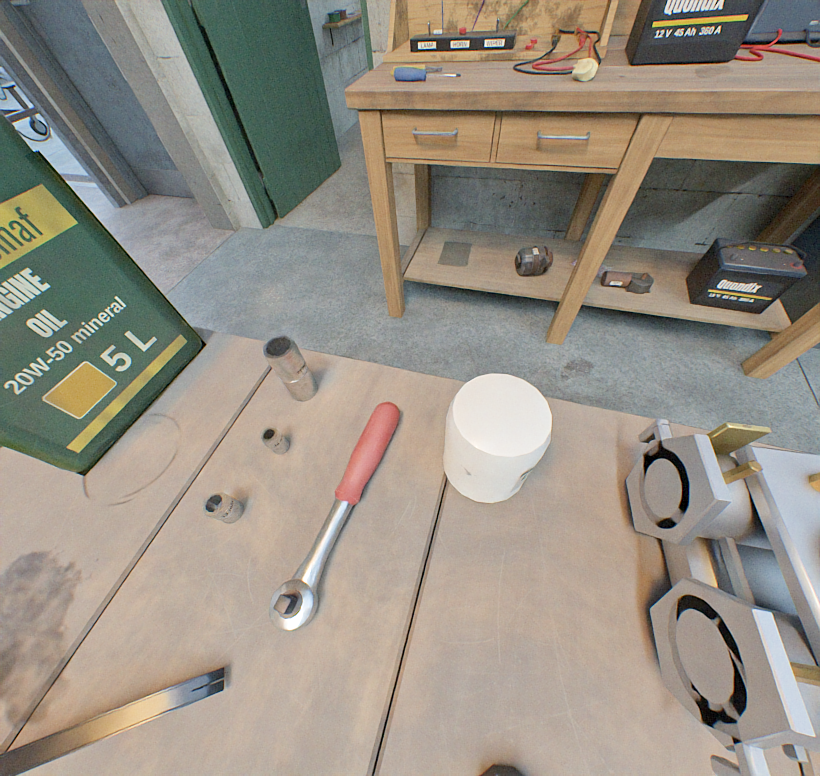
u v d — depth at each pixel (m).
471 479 0.243
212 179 2.013
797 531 0.162
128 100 2.115
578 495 0.276
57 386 0.276
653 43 0.820
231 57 1.683
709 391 1.274
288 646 0.230
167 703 0.200
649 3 0.788
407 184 1.715
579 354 1.425
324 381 0.367
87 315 0.284
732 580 0.183
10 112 3.824
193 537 0.278
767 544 0.190
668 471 0.210
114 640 0.239
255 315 1.727
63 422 0.286
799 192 1.238
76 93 2.164
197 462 0.319
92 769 0.201
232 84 1.725
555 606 0.233
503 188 1.592
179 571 0.263
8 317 0.239
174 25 1.469
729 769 0.144
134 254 2.176
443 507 0.278
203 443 0.331
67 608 0.253
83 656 0.235
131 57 1.568
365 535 0.269
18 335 0.246
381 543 0.265
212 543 0.274
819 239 1.282
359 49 3.210
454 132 0.922
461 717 0.203
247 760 0.199
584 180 1.415
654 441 0.229
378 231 1.275
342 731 0.203
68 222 0.258
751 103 0.717
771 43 0.857
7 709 0.221
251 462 0.315
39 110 2.053
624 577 0.240
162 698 0.201
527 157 0.941
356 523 0.275
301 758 0.198
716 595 0.162
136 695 0.220
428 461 0.303
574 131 0.864
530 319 1.569
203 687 0.209
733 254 1.120
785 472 0.179
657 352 1.402
